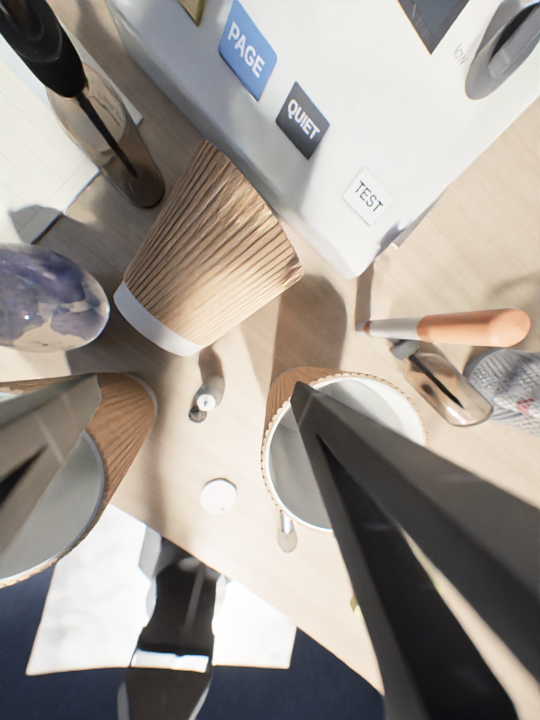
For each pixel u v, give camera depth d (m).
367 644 0.293
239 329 0.230
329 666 1.230
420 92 0.159
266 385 0.240
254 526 0.260
